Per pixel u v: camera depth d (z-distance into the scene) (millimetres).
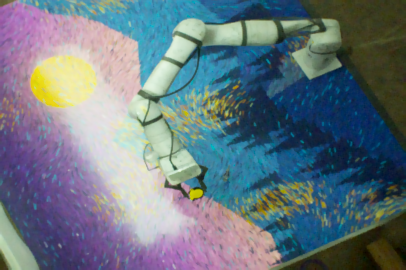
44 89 3547
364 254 4252
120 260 3392
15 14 3620
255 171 3463
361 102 3520
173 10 3615
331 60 3520
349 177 3453
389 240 4265
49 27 3606
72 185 3459
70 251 3401
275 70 3553
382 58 4471
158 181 3458
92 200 3445
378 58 4471
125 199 3444
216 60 3565
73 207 3439
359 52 4480
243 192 3445
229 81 3545
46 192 3454
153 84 3099
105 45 3585
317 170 3461
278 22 3209
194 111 3519
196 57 3569
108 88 3545
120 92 3540
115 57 3573
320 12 4530
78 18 3613
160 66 3117
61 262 3392
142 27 3601
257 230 3411
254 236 3406
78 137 3501
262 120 3508
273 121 3507
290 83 3541
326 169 3461
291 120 3507
